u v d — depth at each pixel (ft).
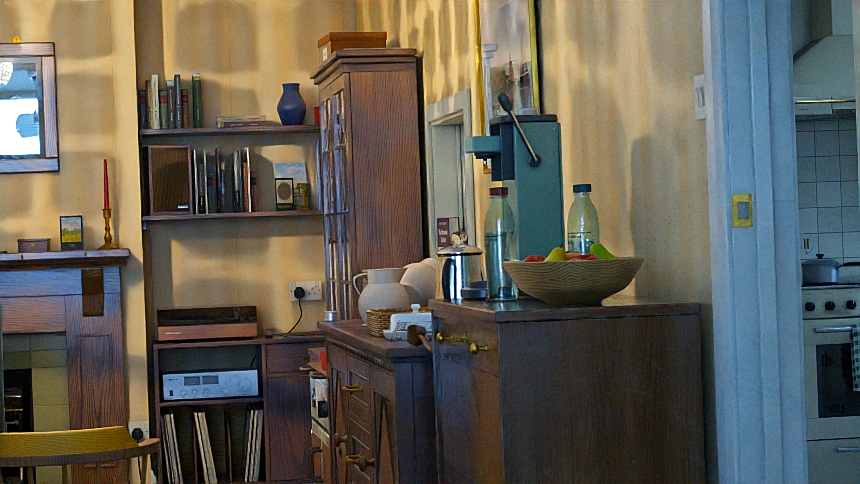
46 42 26.355
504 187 12.935
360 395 16.547
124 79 26.629
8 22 26.365
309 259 28.244
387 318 15.435
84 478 26.326
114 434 15.472
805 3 26.623
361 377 16.244
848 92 25.074
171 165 27.192
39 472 26.370
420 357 14.081
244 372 26.869
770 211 11.246
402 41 23.877
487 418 12.094
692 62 11.909
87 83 26.544
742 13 11.261
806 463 11.343
